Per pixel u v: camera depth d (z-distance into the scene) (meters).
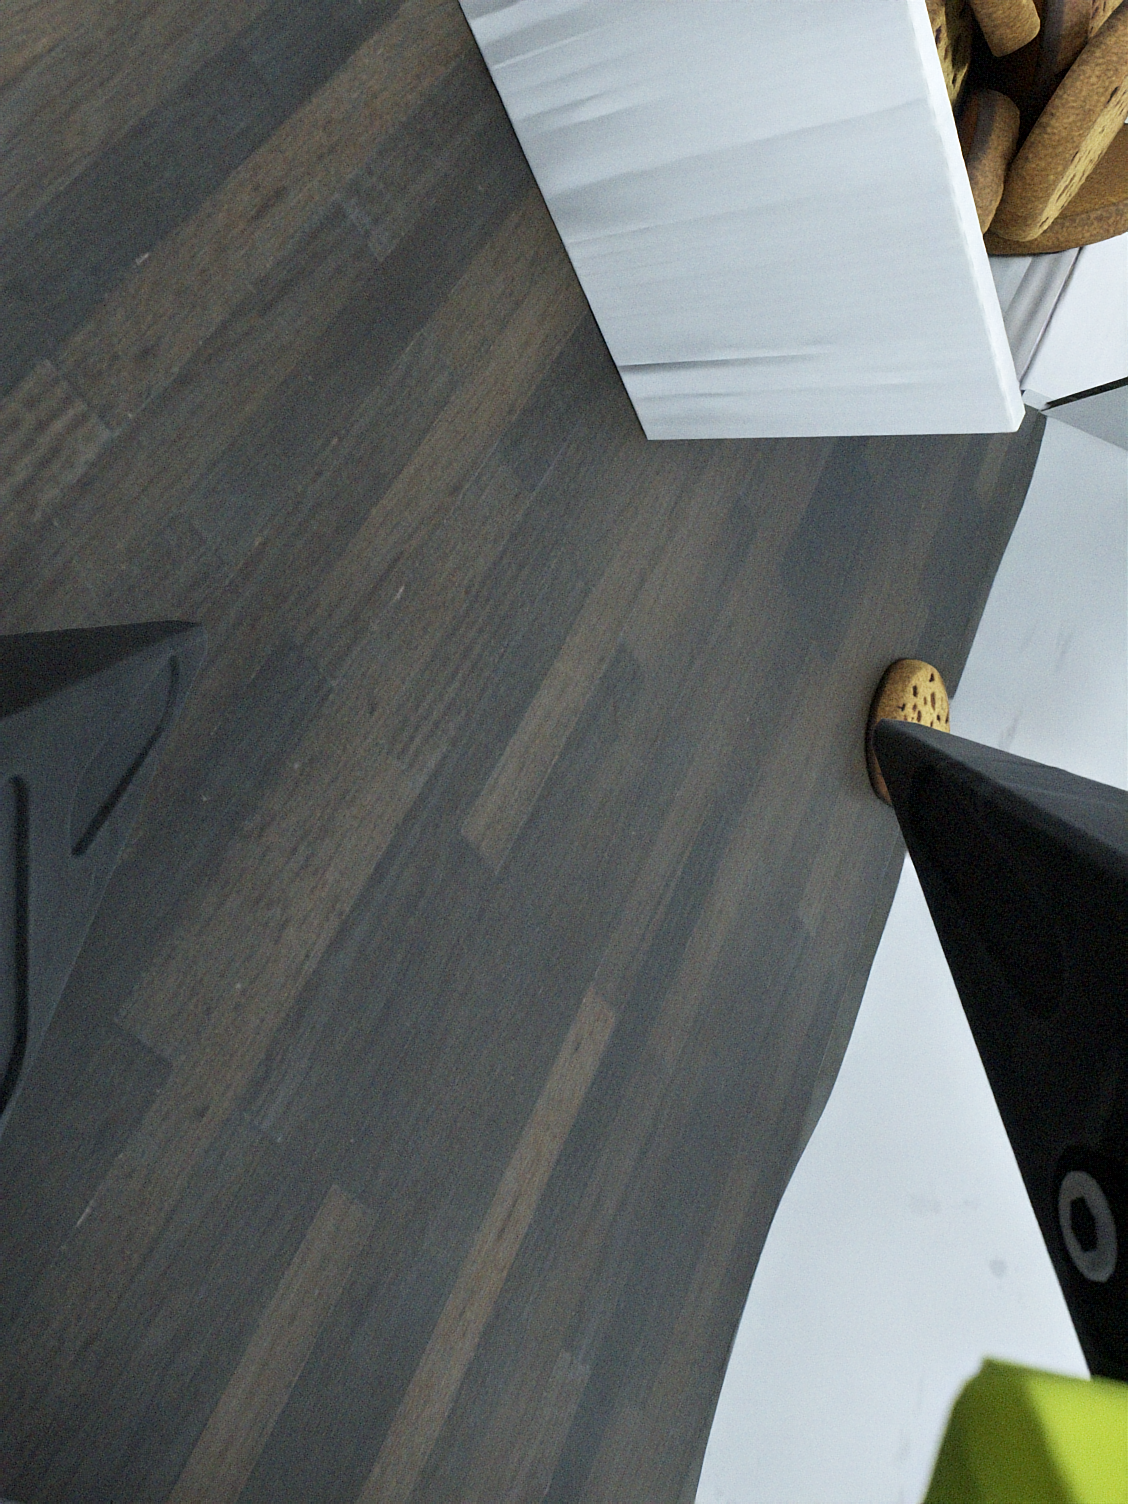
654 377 0.308
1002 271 0.303
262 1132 0.228
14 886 0.068
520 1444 0.286
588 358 0.306
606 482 0.312
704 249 0.271
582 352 0.304
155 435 0.210
